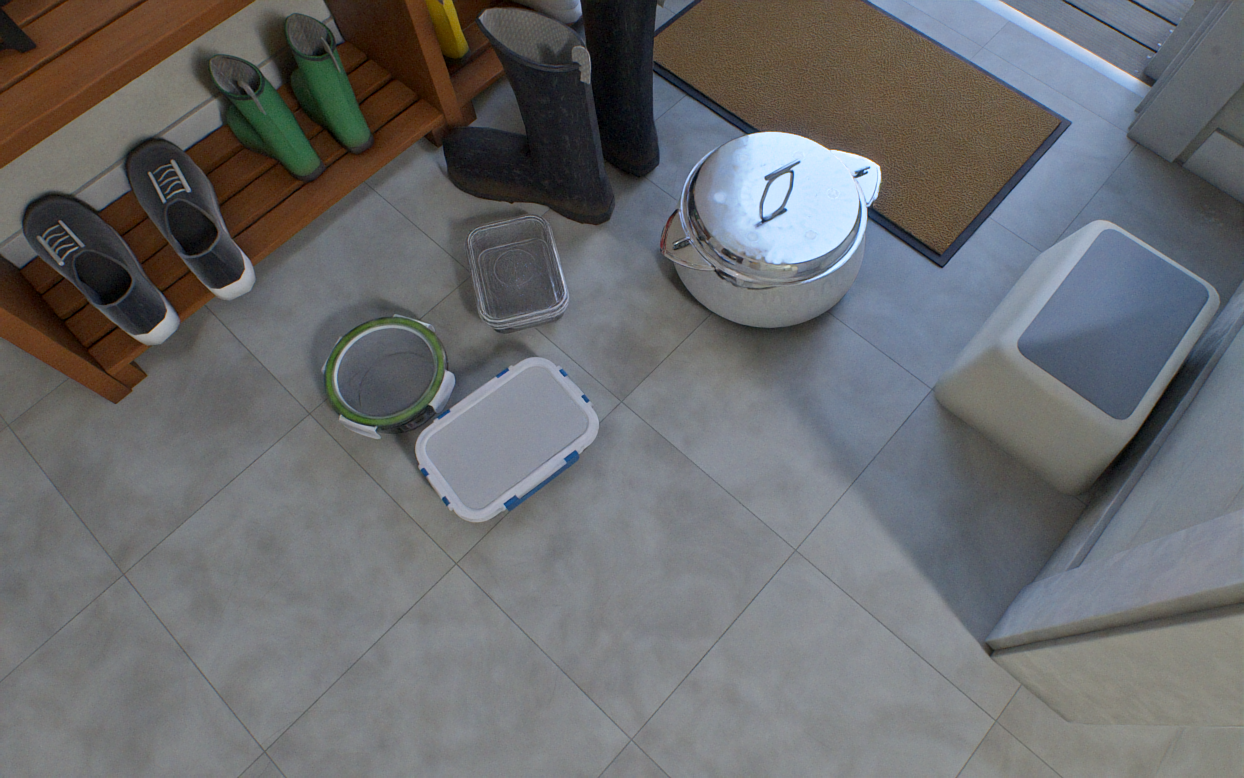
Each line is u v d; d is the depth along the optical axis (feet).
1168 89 4.006
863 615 3.327
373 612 3.351
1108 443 3.186
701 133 4.386
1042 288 3.428
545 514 3.519
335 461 3.628
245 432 3.690
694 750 3.123
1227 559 1.955
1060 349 3.275
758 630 3.308
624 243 4.094
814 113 4.406
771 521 3.496
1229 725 2.310
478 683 3.233
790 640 3.290
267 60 4.255
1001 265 4.023
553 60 3.388
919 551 3.435
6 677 3.249
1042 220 4.134
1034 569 3.396
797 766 3.094
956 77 4.511
